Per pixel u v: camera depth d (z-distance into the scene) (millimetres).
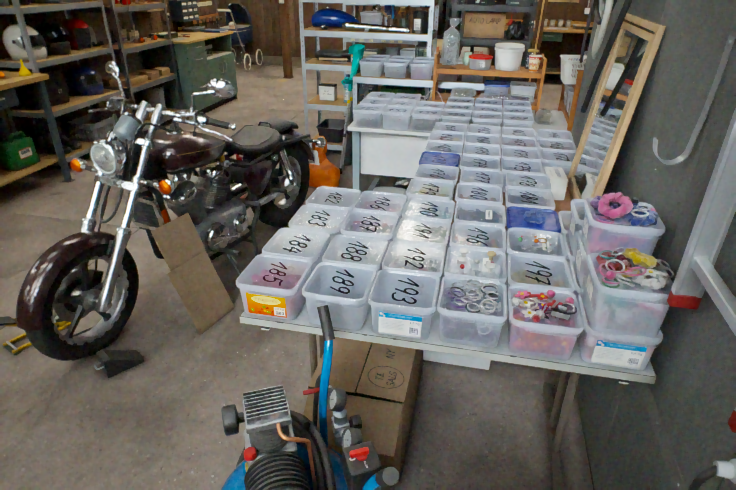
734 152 1034
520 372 2467
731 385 1045
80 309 2409
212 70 6594
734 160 1041
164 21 6498
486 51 8685
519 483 1935
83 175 4658
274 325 1580
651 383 1392
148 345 2603
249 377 2412
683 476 1208
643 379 1392
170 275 2597
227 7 9185
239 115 6578
